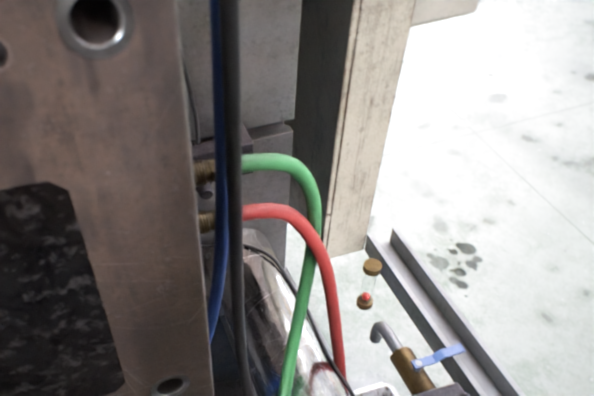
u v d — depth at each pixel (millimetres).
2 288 493
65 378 603
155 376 654
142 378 648
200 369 674
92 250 495
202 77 794
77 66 384
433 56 2779
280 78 834
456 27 2944
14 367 566
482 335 1746
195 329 618
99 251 498
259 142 900
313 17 1053
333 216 1229
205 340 638
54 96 393
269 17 768
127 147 437
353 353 1706
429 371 1666
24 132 404
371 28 948
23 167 422
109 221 479
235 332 712
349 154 1120
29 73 378
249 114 859
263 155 592
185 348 636
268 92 844
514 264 1928
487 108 2499
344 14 943
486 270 1912
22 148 411
